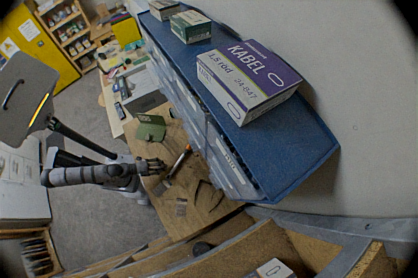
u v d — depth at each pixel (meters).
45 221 1.311
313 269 0.303
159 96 1.003
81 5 1.375
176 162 0.797
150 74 0.984
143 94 0.916
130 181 0.975
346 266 0.097
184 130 0.863
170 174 0.760
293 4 0.129
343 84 0.137
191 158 0.804
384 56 0.072
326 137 0.190
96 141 1.846
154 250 0.975
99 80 2.280
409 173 0.080
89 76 2.349
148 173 0.685
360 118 0.133
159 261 0.660
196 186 0.752
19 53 0.241
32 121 0.308
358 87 0.119
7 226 0.779
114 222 1.478
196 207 0.715
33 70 0.290
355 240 0.120
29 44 1.145
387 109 0.093
